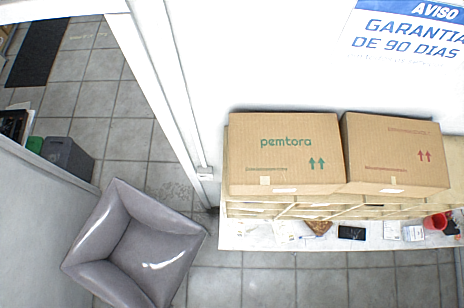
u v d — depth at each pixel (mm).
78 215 2016
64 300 1758
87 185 2244
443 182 685
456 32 449
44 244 1587
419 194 761
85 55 3031
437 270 2208
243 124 746
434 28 450
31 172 1486
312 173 699
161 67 618
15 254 1323
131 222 1937
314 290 2193
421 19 435
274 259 2284
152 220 1745
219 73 634
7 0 413
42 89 2887
